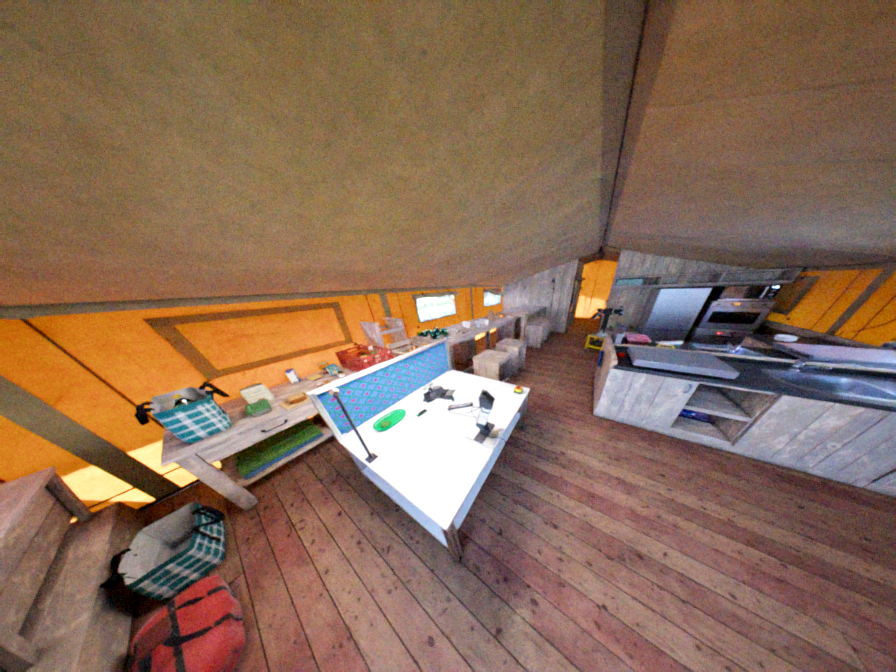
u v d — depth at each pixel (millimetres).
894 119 626
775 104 652
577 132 827
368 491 1463
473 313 4868
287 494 1472
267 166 603
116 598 919
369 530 1224
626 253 3697
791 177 972
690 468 1510
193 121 465
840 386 1401
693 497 1313
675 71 607
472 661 780
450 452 1147
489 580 991
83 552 1010
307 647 830
